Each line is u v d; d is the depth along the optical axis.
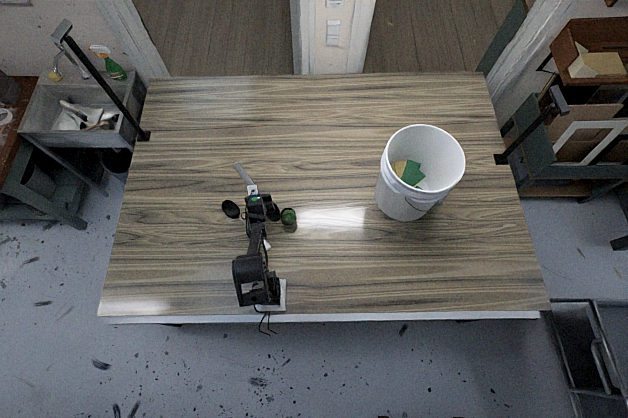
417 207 1.423
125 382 2.120
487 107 1.855
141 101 2.296
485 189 1.657
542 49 1.899
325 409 2.051
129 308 1.447
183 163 1.732
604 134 2.116
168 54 3.233
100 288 2.354
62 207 2.386
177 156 1.749
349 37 1.825
